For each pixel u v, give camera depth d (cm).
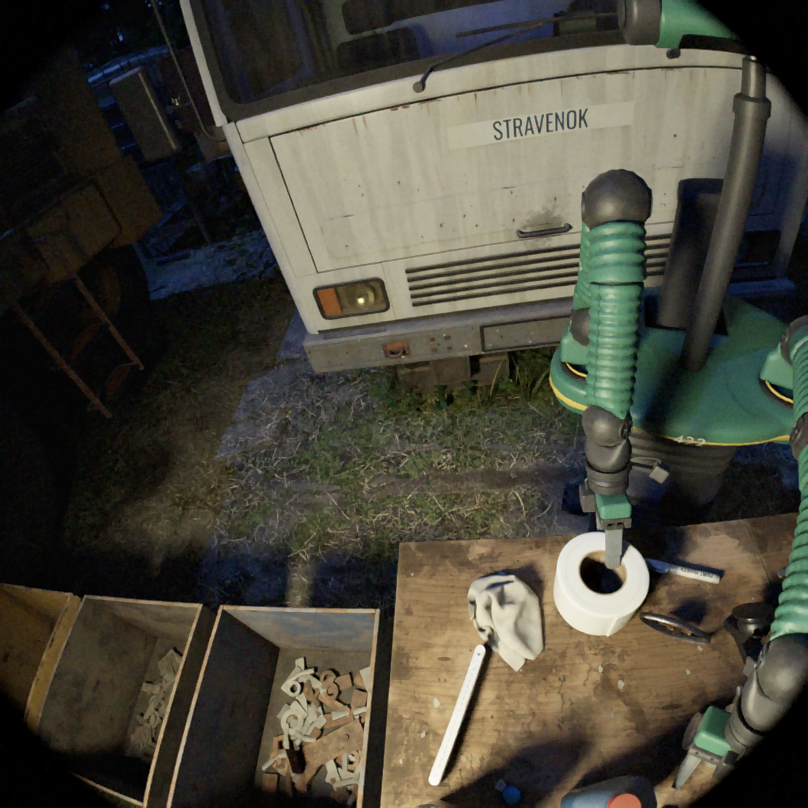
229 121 141.8
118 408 304.7
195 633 114.8
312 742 120.4
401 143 141.3
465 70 124.1
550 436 209.3
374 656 101.5
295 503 212.9
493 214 156.3
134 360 263.1
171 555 205.4
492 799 59.3
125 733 131.0
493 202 153.2
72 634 120.3
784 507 157.8
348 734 120.4
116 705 130.5
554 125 133.2
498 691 70.5
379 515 198.3
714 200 72.6
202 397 291.1
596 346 58.7
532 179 146.6
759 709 34.5
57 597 133.5
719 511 164.4
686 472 95.8
